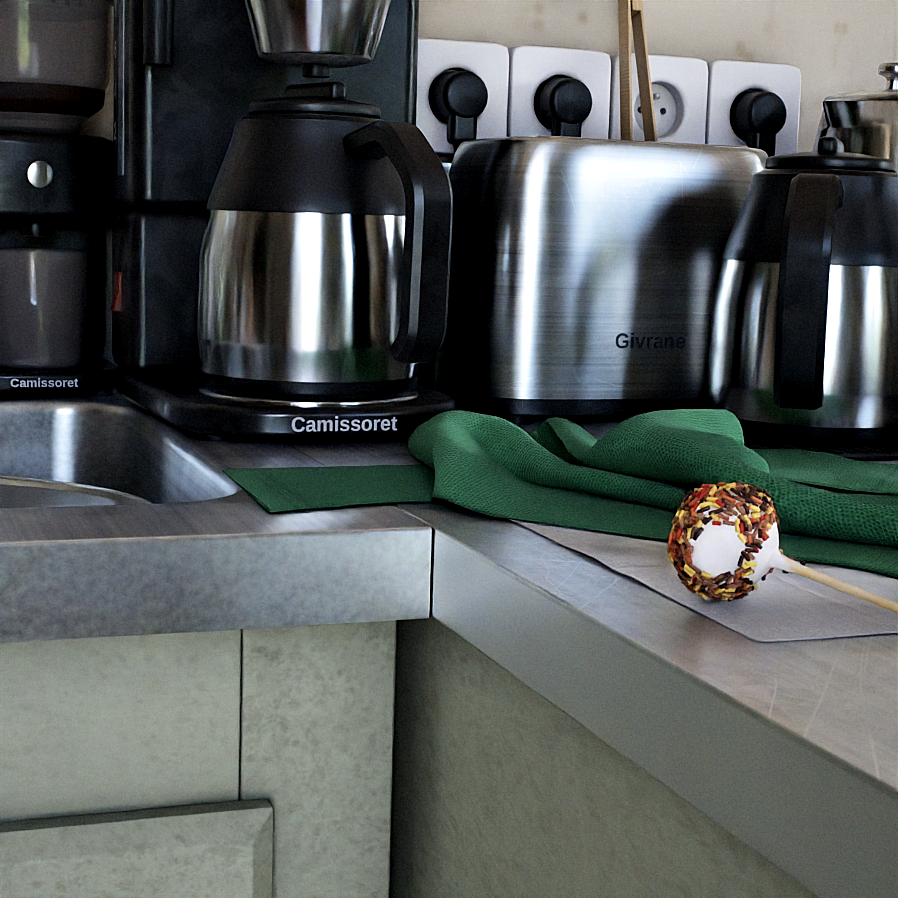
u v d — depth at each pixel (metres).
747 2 1.259
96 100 1.136
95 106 1.139
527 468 0.783
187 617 0.653
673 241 1.048
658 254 1.045
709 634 0.518
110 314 1.259
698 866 0.491
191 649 0.698
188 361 1.036
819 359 0.899
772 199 0.966
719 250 1.061
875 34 1.303
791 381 0.905
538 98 1.175
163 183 1.014
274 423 0.898
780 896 0.447
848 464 0.882
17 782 0.681
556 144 1.019
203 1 1.006
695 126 1.221
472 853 0.676
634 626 0.526
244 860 0.698
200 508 0.709
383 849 0.743
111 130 1.245
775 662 0.487
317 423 0.904
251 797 0.717
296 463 0.846
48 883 0.670
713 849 0.482
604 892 0.555
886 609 0.555
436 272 0.883
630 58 1.140
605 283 1.035
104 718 0.689
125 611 0.644
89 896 0.677
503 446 0.801
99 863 0.676
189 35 1.006
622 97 1.148
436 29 1.177
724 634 0.519
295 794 0.724
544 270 1.023
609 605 0.553
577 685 0.548
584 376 1.039
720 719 0.457
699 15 1.247
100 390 1.113
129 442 1.062
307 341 0.909
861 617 0.544
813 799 0.412
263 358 0.914
